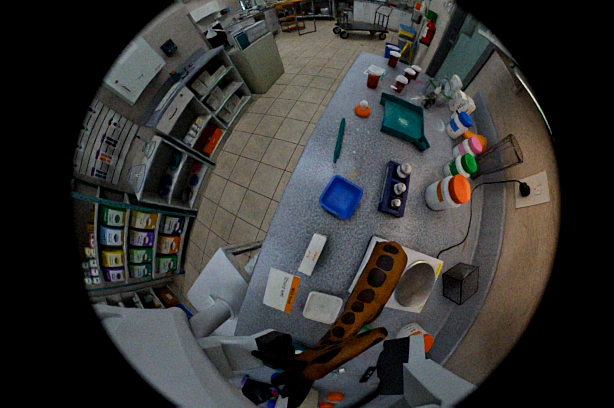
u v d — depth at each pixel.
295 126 1.384
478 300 0.157
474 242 0.258
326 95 1.422
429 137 0.322
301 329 0.281
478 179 0.282
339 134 0.335
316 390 0.222
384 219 0.305
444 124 0.323
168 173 0.998
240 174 1.364
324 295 0.272
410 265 0.234
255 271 0.315
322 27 1.938
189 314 1.023
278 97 1.492
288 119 1.410
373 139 0.336
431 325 0.236
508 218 0.155
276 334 0.054
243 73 1.176
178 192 1.263
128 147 0.473
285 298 0.296
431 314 0.245
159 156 0.863
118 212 0.406
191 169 1.347
